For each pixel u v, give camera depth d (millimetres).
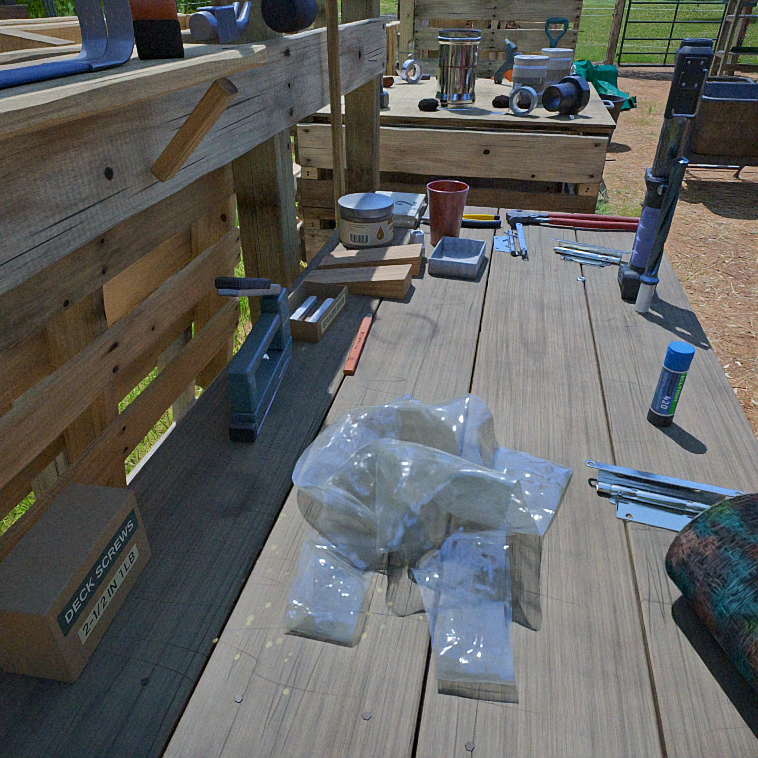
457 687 417
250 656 435
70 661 409
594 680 421
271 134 1010
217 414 681
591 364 774
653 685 425
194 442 639
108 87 417
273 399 706
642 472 576
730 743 387
